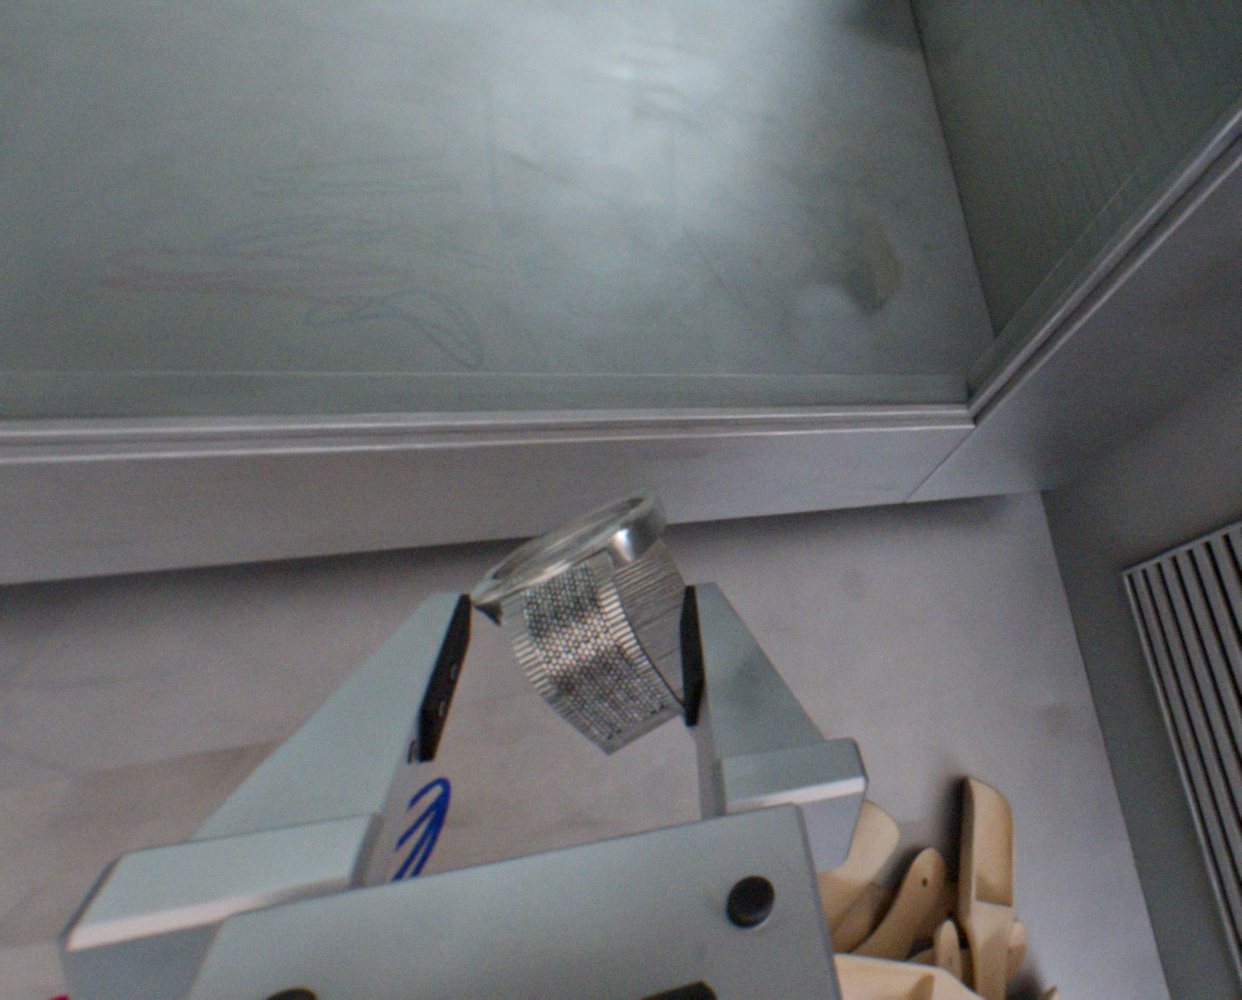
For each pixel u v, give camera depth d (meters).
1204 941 0.367
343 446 0.165
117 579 0.221
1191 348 0.226
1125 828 0.326
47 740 0.200
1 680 0.202
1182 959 0.382
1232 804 0.348
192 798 0.207
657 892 0.091
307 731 0.108
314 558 0.244
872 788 0.288
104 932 0.078
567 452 0.192
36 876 0.189
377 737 0.110
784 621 0.302
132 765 0.205
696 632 0.152
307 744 0.106
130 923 0.079
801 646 0.300
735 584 0.300
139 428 0.147
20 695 0.202
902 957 0.255
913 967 0.224
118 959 0.079
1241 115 0.135
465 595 0.144
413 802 0.227
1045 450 0.290
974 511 0.367
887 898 0.269
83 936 0.078
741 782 0.116
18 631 0.207
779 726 0.132
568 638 0.129
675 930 0.087
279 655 0.229
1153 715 0.401
